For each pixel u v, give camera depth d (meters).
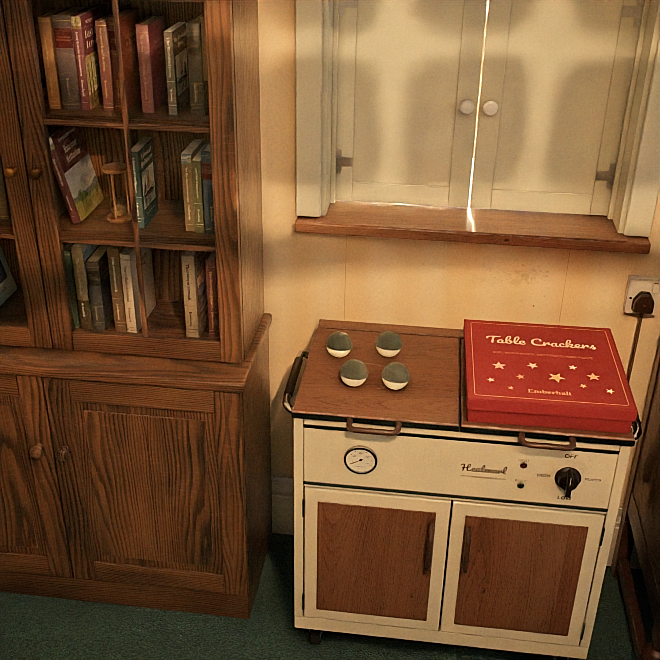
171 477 2.187
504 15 2.035
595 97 2.096
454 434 1.896
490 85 2.111
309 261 2.273
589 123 2.126
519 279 2.223
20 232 2.008
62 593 2.428
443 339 2.186
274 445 2.555
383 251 2.234
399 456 1.941
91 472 2.217
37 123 1.883
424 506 1.992
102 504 2.256
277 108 2.101
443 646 2.313
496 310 2.270
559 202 2.221
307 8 1.972
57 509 2.279
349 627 2.198
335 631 2.210
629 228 2.110
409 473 1.958
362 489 1.992
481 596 2.089
